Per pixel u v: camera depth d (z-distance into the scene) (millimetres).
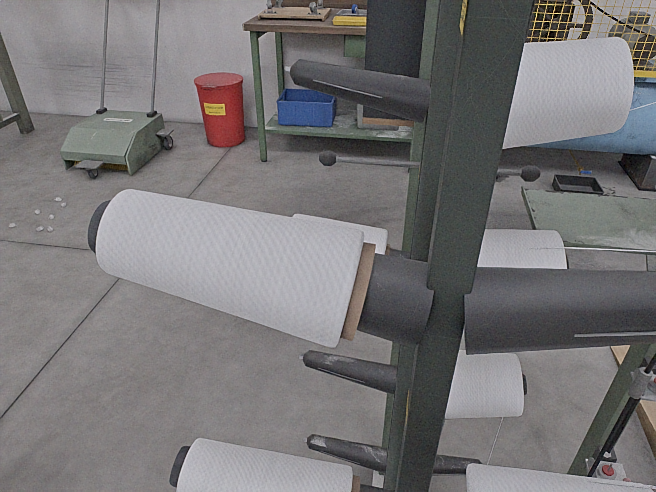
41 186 3012
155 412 1655
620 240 957
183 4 3426
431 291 276
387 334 286
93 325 2002
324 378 1780
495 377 832
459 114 219
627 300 258
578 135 574
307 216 761
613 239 960
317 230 284
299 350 1893
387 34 808
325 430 1601
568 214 1039
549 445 1558
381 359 1856
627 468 1493
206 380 1770
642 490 401
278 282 269
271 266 270
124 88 3859
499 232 717
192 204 292
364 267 276
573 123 552
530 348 278
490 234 714
